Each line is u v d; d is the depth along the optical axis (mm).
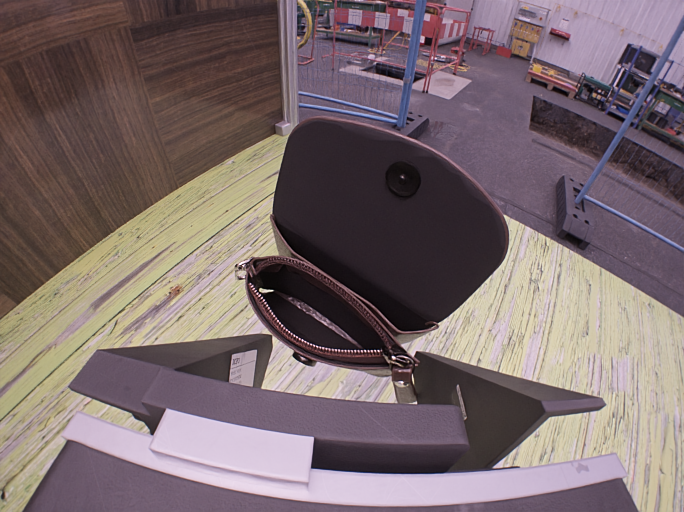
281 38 530
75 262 391
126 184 427
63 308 335
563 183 1906
